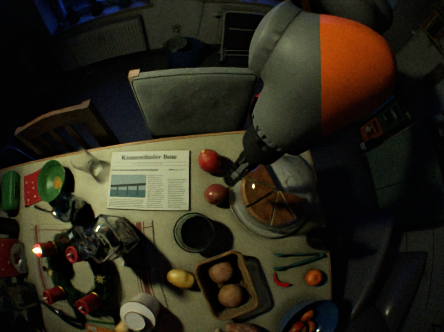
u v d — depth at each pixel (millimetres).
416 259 627
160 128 731
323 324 424
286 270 526
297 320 428
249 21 1300
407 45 844
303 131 194
